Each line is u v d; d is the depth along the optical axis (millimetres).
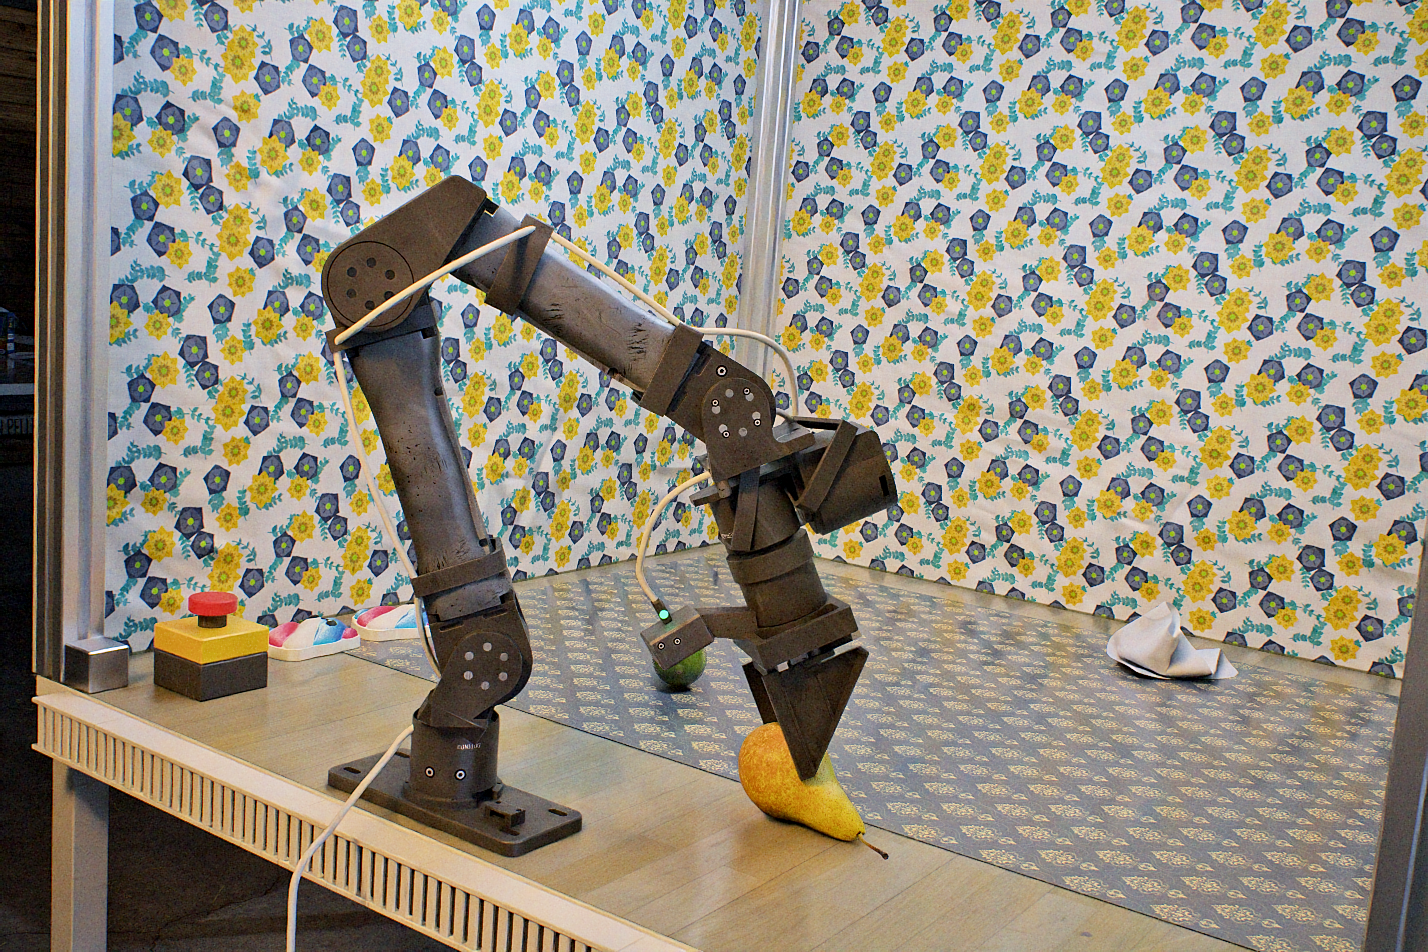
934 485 1892
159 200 1260
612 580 1761
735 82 1922
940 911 902
